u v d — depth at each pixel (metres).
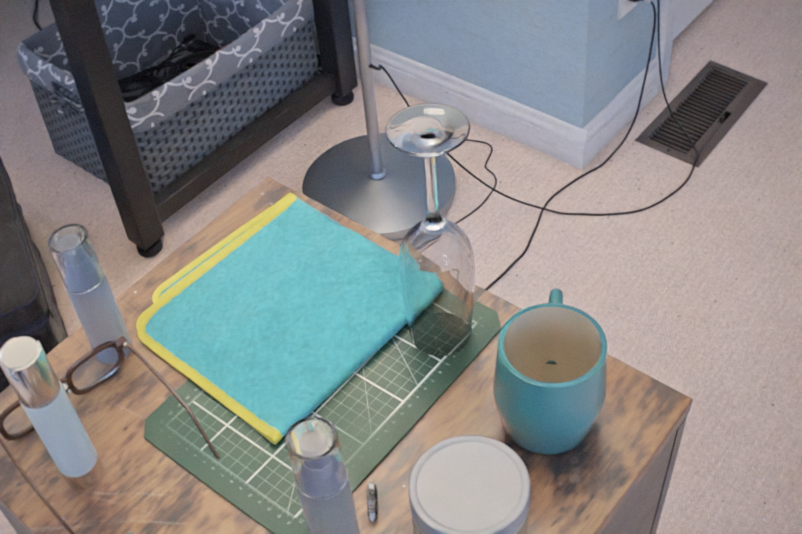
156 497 0.751
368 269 0.886
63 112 1.853
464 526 0.633
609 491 0.725
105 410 0.813
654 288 1.637
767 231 1.708
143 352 0.854
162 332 0.860
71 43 1.447
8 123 2.113
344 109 2.038
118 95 1.545
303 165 1.923
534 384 0.686
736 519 1.327
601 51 1.734
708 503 1.350
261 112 1.932
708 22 2.179
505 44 1.803
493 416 0.782
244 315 0.859
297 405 0.787
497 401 0.735
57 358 0.856
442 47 1.918
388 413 0.788
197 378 0.820
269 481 0.752
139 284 0.912
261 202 0.977
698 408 1.464
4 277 1.409
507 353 0.753
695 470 1.390
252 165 1.936
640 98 1.813
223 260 0.912
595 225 1.750
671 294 1.625
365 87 1.672
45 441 0.713
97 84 1.501
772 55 2.078
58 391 0.689
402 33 1.968
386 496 0.738
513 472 0.659
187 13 2.126
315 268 0.891
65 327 1.651
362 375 0.816
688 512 1.343
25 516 0.744
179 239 1.806
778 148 1.861
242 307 0.868
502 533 0.633
